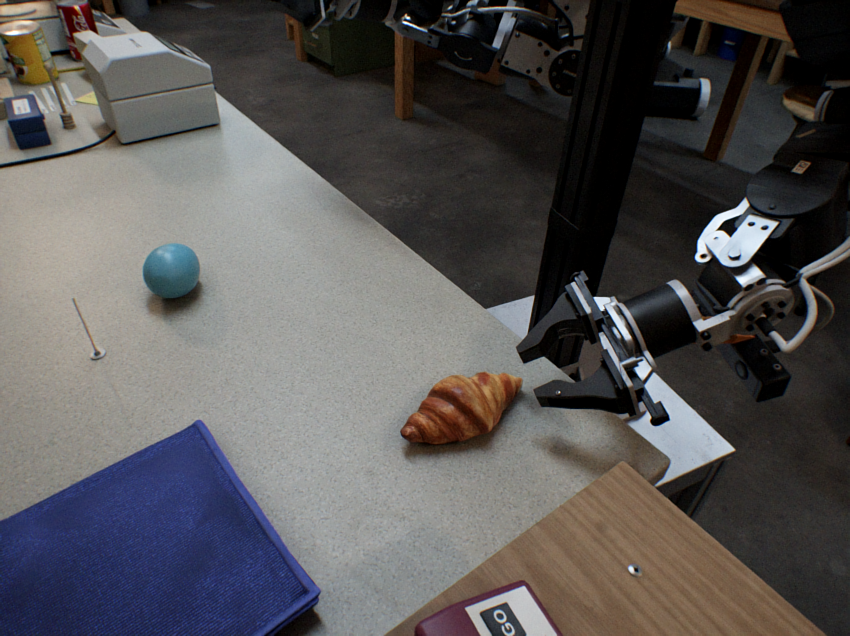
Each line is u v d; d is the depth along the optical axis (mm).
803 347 1784
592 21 623
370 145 2823
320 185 902
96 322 643
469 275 2023
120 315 653
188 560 416
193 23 4433
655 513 324
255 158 968
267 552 421
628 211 2400
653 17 592
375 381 587
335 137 2884
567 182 730
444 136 2931
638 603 286
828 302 482
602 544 309
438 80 3581
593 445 533
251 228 801
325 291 697
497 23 795
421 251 2129
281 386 578
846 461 1459
